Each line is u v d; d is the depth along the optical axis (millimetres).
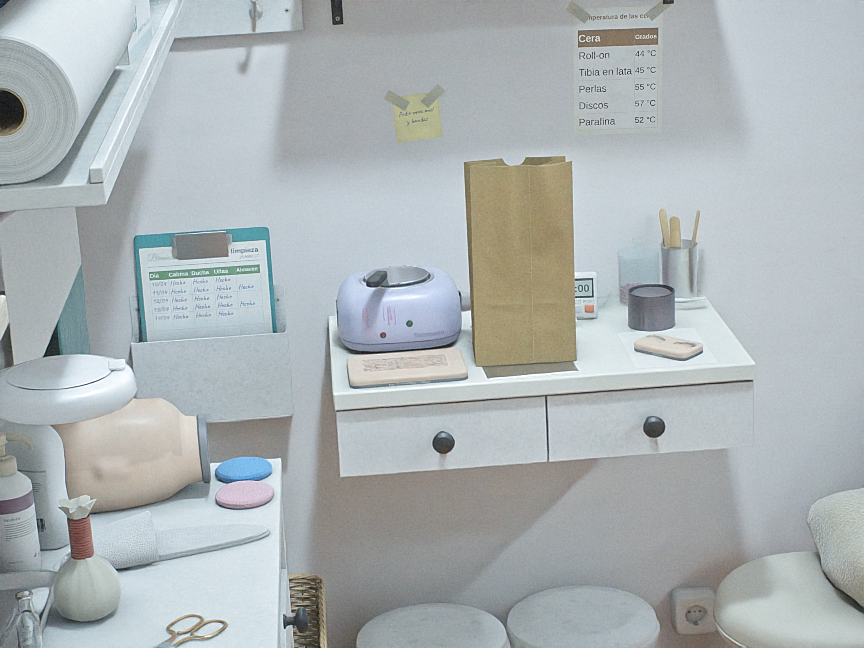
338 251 3097
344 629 3306
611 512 3276
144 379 3088
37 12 1718
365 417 2770
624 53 3032
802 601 2970
